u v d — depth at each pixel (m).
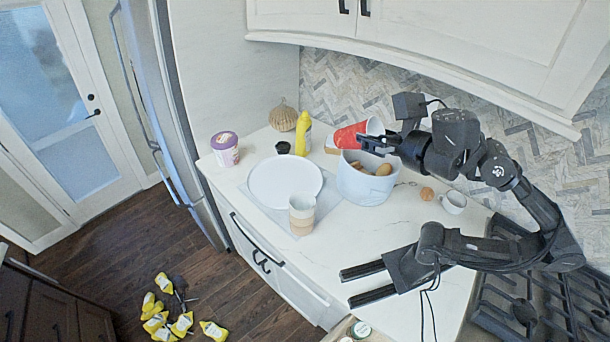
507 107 0.285
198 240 1.498
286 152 0.885
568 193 0.388
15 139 0.788
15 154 0.809
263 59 0.879
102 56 1.086
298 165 0.831
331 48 0.526
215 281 1.246
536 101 0.250
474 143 0.235
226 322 1.024
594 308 0.273
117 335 0.796
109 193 1.557
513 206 0.554
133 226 1.502
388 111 0.828
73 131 1.128
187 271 1.273
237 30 0.714
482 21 0.257
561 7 0.160
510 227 0.524
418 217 0.639
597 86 0.263
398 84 0.740
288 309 1.133
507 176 0.215
